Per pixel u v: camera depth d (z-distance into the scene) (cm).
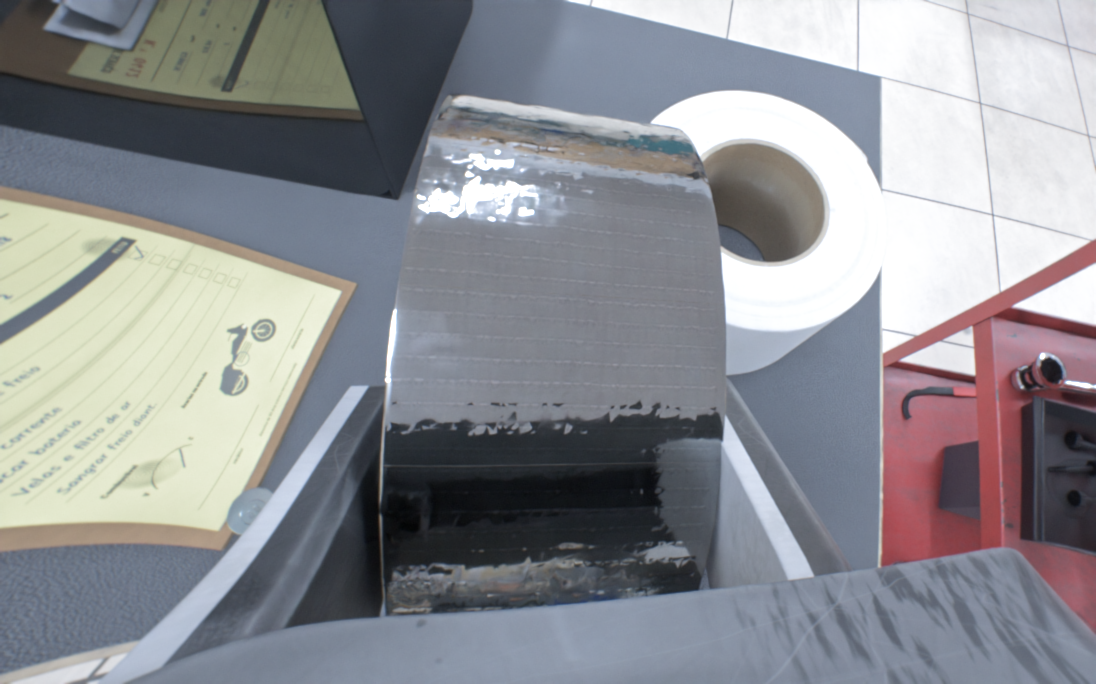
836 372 39.6
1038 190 164.6
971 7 192.8
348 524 7.1
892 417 115.7
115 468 30.3
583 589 8.6
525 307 8.1
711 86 47.8
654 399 8.4
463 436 7.7
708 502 8.7
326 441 8.1
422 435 7.5
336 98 29.2
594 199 9.3
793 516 7.1
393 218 38.7
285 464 31.9
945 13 188.7
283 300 35.0
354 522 7.3
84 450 30.6
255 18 24.4
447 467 7.6
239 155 35.9
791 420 37.8
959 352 139.3
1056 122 177.6
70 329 32.6
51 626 28.6
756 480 7.8
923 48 179.7
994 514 74.3
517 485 7.9
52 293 33.3
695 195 10.0
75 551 29.5
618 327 8.4
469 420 7.7
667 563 8.8
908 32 181.5
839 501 36.2
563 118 11.1
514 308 8.1
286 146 34.2
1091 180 170.4
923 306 142.7
